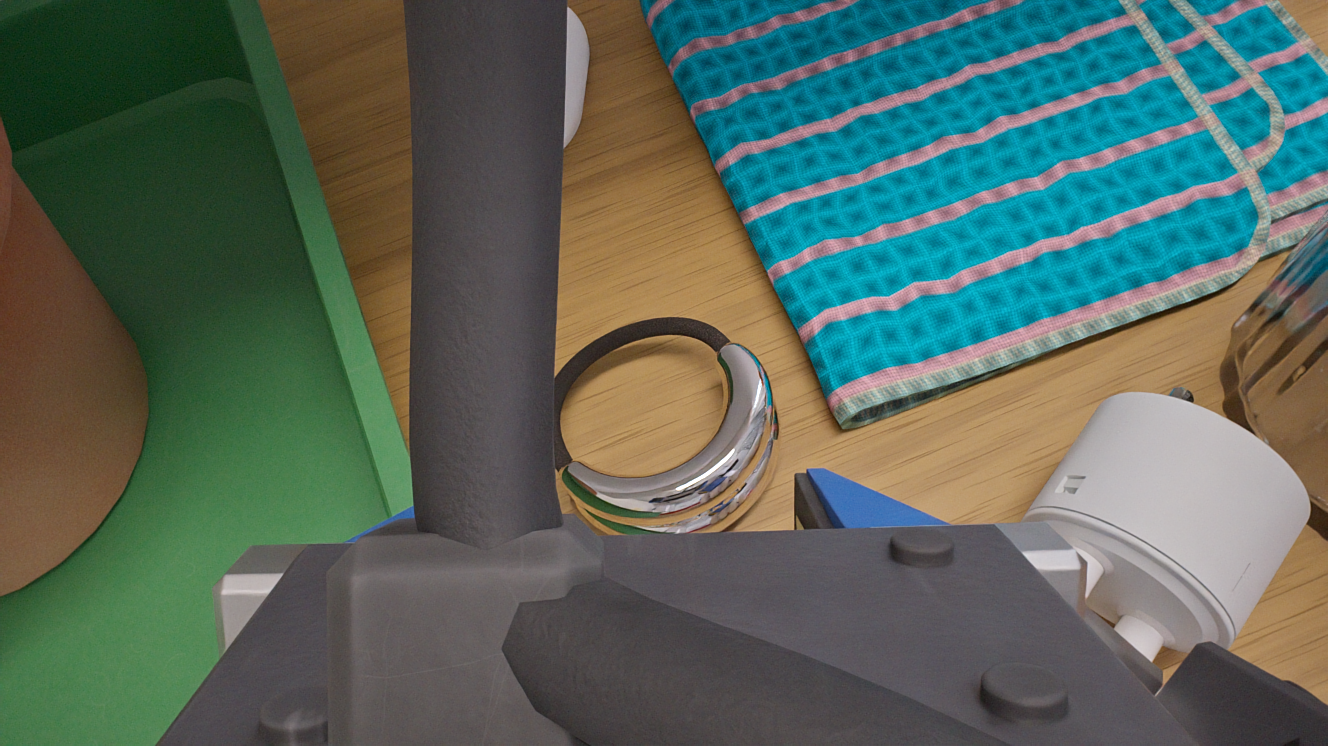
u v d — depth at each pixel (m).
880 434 0.277
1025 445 0.272
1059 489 0.229
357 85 0.340
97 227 0.324
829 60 0.312
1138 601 0.225
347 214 0.320
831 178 0.296
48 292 0.238
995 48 0.308
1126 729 0.078
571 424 0.286
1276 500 0.215
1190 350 0.278
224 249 0.316
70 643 0.272
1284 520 0.217
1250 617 0.250
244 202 0.323
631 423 0.285
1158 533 0.211
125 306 0.312
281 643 0.094
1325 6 0.317
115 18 0.315
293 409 0.293
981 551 0.110
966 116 0.299
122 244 0.321
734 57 0.315
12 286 0.223
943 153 0.295
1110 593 0.231
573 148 0.322
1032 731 0.078
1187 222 0.280
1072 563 0.126
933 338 0.274
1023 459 0.271
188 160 0.331
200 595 0.274
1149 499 0.214
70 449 0.255
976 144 0.295
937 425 0.276
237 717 0.083
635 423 0.284
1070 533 0.222
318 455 0.287
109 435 0.271
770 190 0.295
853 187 0.294
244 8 0.297
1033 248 0.281
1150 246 0.279
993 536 0.114
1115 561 0.218
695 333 0.276
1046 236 0.282
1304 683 0.243
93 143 0.337
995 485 0.269
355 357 0.249
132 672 0.268
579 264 0.306
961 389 0.280
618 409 0.287
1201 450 0.217
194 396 0.297
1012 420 0.275
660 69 0.331
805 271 0.281
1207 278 0.279
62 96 0.327
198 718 0.083
